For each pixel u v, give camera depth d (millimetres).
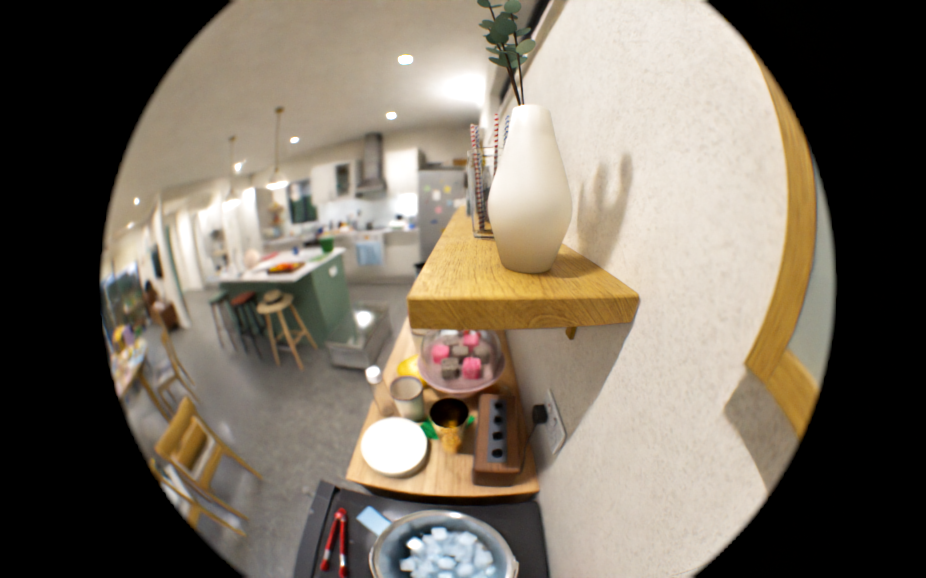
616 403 198
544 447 397
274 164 3270
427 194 3085
